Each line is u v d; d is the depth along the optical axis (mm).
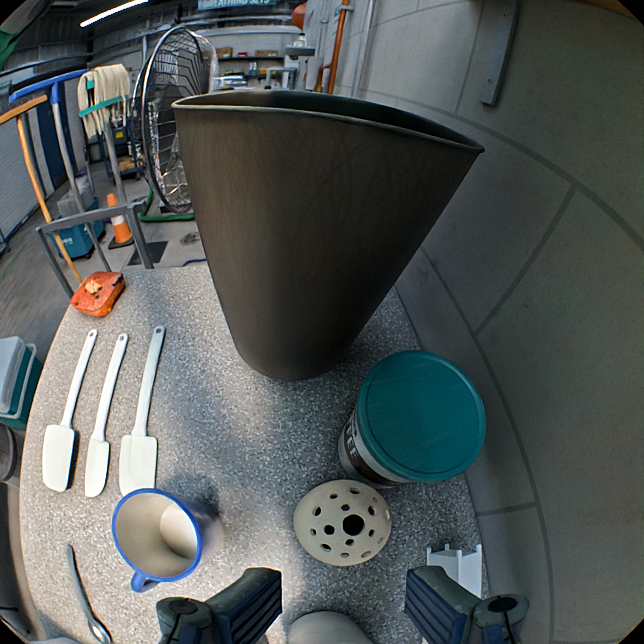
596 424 121
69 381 274
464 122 240
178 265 1765
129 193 2523
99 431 238
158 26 2131
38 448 198
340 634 108
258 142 108
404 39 291
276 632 139
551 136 135
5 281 1410
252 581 58
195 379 319
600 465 107
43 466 176
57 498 169
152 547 155
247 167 121
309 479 263
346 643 93
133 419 269
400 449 173
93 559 139
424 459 169
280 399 320
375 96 464
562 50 69
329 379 347
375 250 157
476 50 167
